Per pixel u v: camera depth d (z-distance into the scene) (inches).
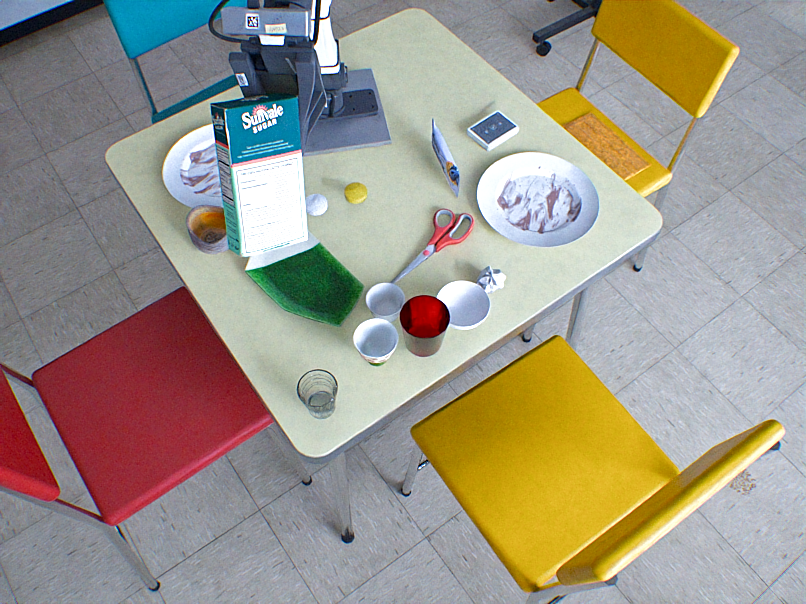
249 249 31.88
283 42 29.64
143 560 66.14
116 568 65.70
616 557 35.38
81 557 66.17
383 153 54.40
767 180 91.79
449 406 54.72
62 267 83.71
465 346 45.65
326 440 42.25
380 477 70.67
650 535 36.00
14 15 101.93
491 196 51.45
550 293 47.82
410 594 64.84
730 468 37.85
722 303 81.69
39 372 55.88
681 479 41.34
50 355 77.50
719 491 70.00
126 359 56.57
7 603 63.80
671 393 75.65
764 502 69.39
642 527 36.23
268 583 65.22
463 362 45.08
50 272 83.32
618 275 83.63
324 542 67.26
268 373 44.54
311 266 48.26
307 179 52.97
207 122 56.08
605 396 55.18
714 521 68.42
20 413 46.03
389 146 54.79
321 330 46.20
